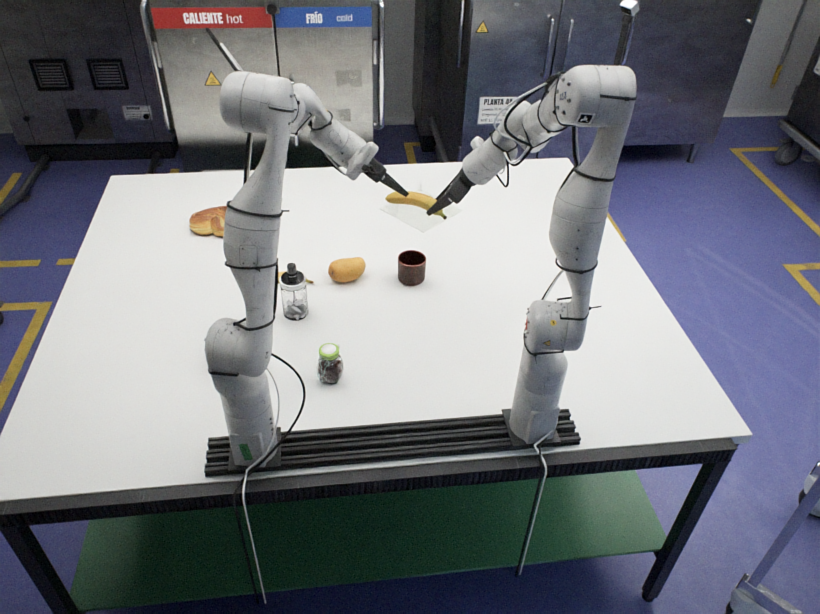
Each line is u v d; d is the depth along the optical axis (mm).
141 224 2067
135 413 1485
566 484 2000
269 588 1734
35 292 3005
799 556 2088
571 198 1114
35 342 2756
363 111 2385
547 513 1922
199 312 1753
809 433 2469
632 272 1928
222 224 2014
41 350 1632
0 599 1932
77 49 3530
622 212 3634
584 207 1106
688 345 1694
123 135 3849
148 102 3742
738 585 1814
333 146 1423
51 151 3900
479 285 1866
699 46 3578
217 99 2307
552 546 1843
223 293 1816
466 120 3106
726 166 4067
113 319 1725
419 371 1603
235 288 1834
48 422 1461
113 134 3840
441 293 1835
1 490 1326
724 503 2230
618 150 1072
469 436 1432
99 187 3723
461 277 1893
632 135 3874
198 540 1835
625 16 1846
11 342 2753
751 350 2808
